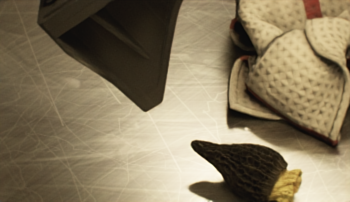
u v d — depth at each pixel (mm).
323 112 593
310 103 590
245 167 547
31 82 652
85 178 581
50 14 437
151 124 615
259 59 598
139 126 614
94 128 614
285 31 596
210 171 581
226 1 713
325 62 584
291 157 587
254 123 611
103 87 644
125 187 573
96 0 426
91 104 632
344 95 582
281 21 610
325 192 564
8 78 656
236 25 681
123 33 451
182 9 708
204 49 671
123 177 580
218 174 578
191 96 634
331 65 585
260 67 598
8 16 711
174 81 646
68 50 443
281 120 612
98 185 576
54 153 598
